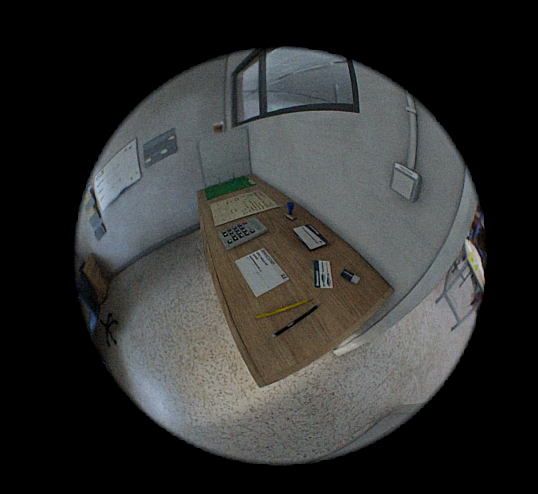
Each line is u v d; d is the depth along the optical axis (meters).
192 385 0.684
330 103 0.291
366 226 0.420
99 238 0.825
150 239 1.592
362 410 0.502
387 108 0.137
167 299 1.213
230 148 0.893
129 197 1.039
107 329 0.600
